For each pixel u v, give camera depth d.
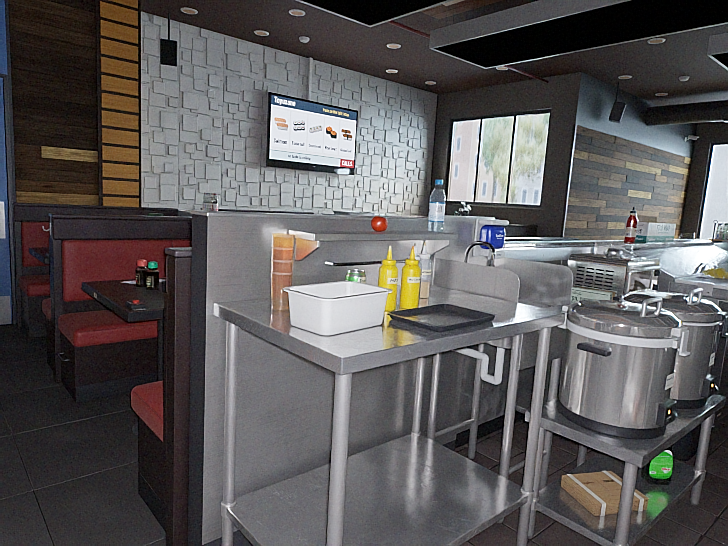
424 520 1.647
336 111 6.680
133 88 4.820
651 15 3.684
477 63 5.161
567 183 6.510
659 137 8.190
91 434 2.598
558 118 6.566
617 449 1.676
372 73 7.002
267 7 4.777
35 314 4.138
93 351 2.978
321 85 6.585
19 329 4.346
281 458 1.854
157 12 5.100
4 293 4.400
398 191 7.766
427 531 1.593
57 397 3.020
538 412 1.791
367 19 4.097
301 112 6.335
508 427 2.004
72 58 4.485
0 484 2.130
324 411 1.958
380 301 1.394
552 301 2.254
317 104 6.472
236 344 1.588
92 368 2.987
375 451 2.080
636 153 7.715
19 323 4.408
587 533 1.799
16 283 4.336
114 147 4.783
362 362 1.149
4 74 4.183
